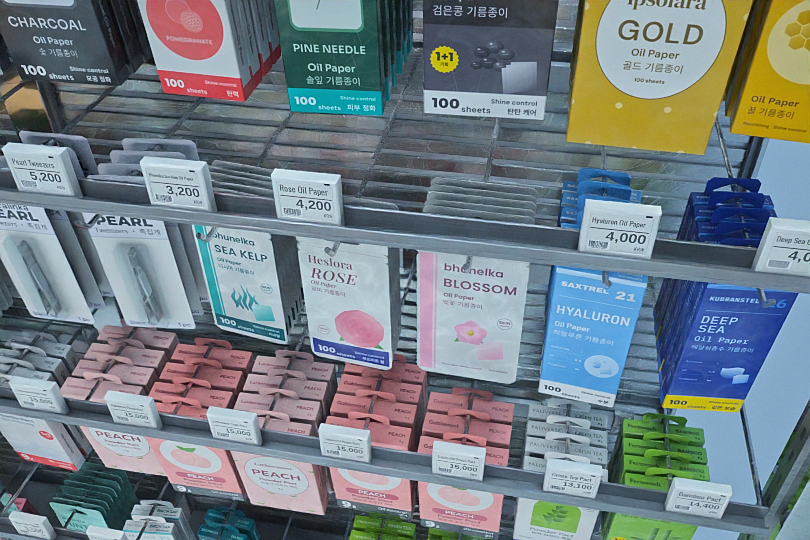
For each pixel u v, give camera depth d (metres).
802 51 0.441
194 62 0.532
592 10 0.445
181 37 0.520
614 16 0.445
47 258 0.696
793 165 0.706
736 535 0.746
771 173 0.770
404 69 0.800
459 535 0.970
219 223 0.522
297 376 0.836
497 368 0.668
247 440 0.693
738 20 0.431
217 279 0.672
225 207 0.531
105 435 0.888
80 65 0.550
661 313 0.711
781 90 0.461
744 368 0.613
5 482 1.621
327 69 0.505
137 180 0.646
